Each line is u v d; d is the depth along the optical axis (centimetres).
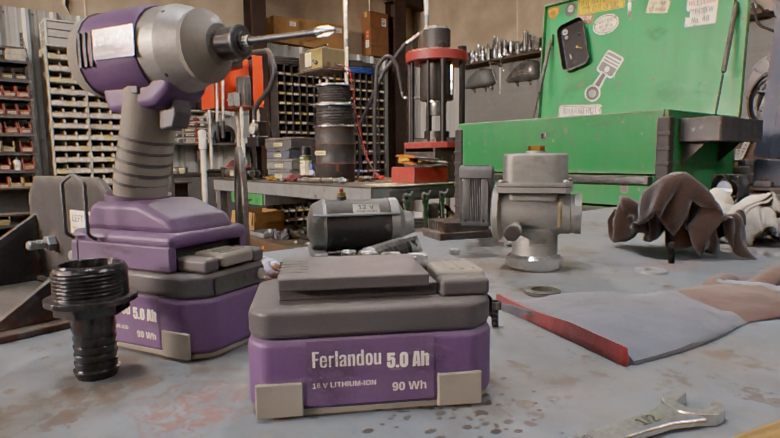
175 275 36.5
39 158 531.0
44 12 526.3
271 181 303.6
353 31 772.9
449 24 783.6
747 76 405.1
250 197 317.6
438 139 281.7
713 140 164.7
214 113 627.4
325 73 306.2
